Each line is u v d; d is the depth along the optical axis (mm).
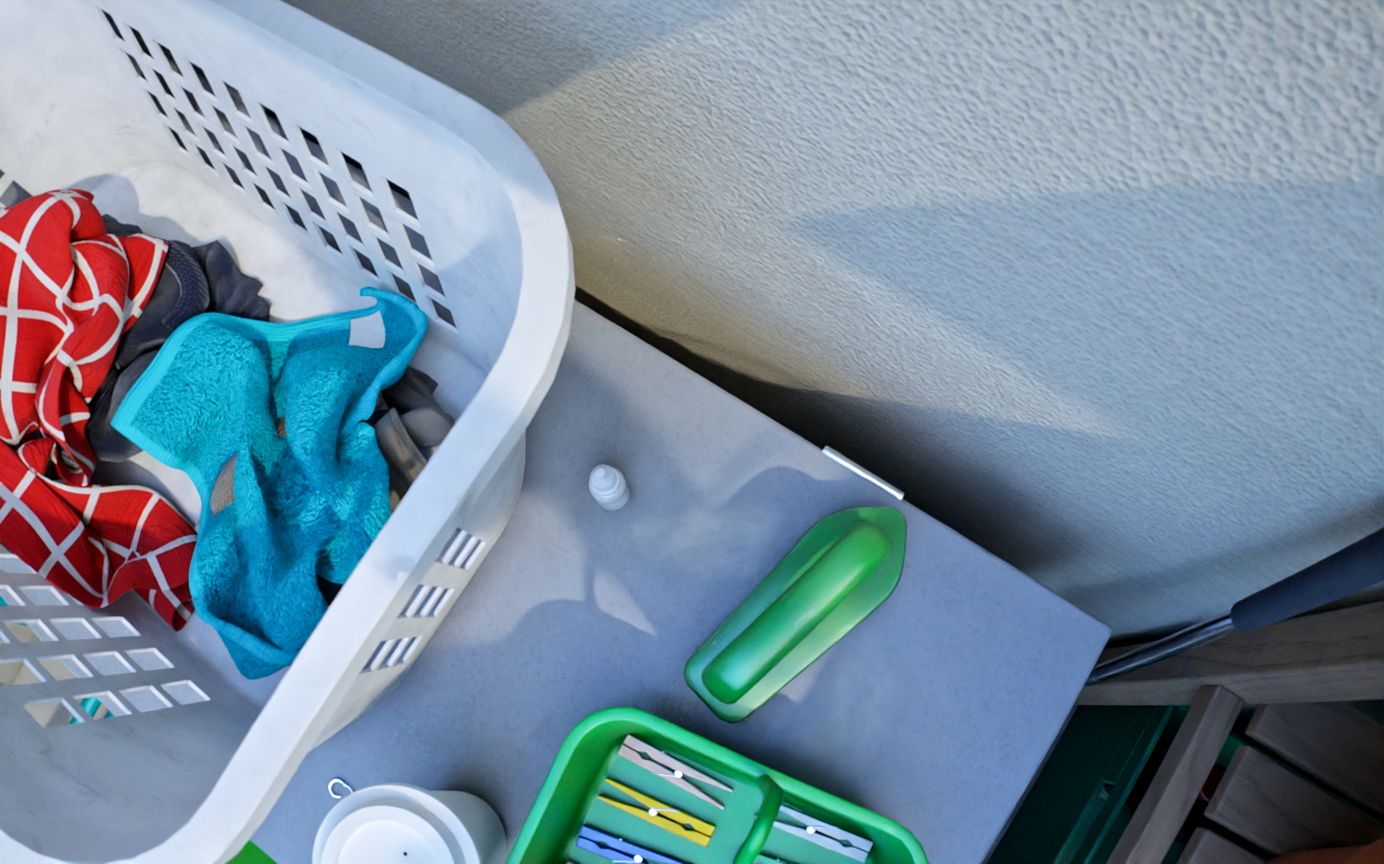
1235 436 451
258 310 647
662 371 649
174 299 618
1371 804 569
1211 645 651
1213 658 635
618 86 522
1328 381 365
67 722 1078
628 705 589
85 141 663
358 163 1000
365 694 497
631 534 619
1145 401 480
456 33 576
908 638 597
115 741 436
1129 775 813
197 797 410
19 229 531
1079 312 448
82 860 315
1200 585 646
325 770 578
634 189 637
